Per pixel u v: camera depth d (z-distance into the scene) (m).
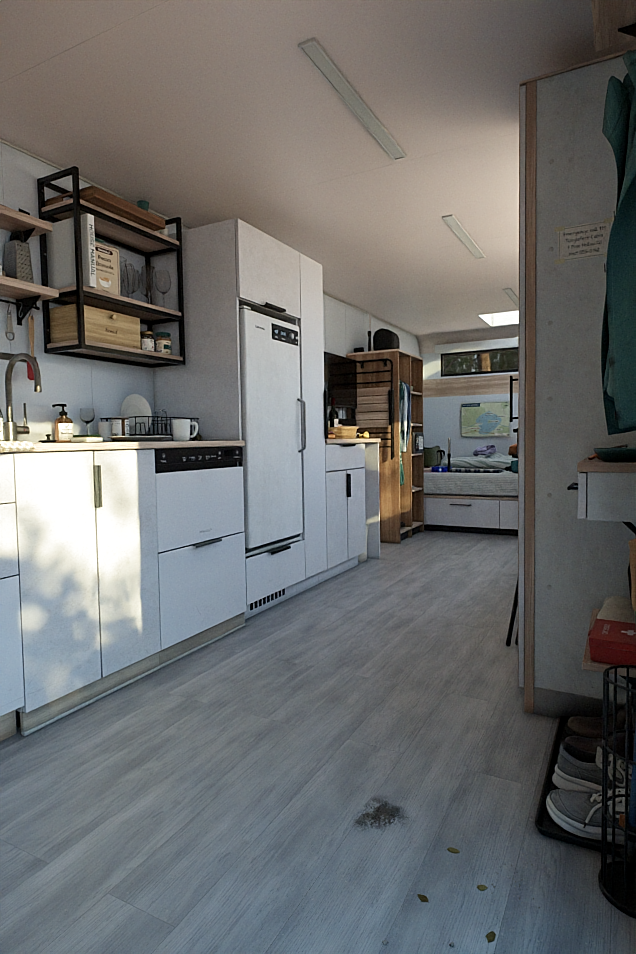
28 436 2.438
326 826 1.371
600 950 1.029
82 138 2.319
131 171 2.607
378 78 1.964
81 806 1.462
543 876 1.204
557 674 1.871
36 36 1.735
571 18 1.697
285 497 3.166
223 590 2.697
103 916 1.121
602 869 1.185
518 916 1.105
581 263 1.772
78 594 1.979
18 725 1.879
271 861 1.260
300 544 3.334
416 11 1.659
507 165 2.609
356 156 2.503
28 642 1.814
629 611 1.566
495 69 1.926
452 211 3.129
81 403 2.674
